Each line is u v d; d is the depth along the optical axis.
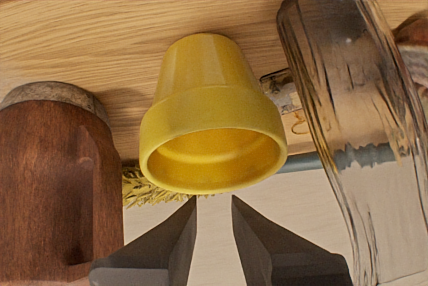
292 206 0.536
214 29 0.306
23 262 0.251
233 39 0.318
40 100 0.314
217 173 0.334
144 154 0.266
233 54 0.298
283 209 0.536
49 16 0.273
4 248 0.255
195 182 0.328
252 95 0.263
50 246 0.263
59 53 0.307
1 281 0.244
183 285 0.171
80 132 0.305
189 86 0.268
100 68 0.329
